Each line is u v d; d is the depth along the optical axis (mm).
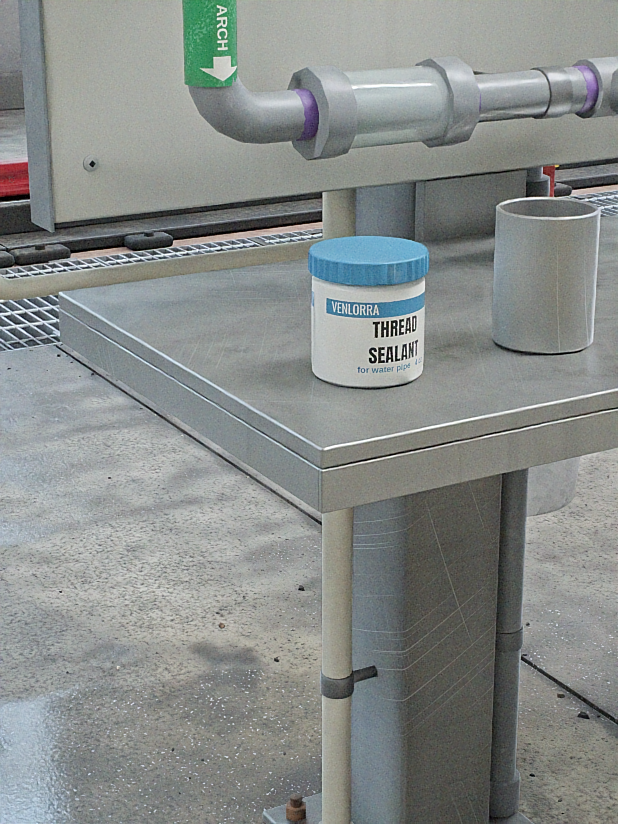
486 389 940
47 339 3216
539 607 2063
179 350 1014
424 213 1289
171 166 1167
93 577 2149
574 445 936
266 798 1649
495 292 1016
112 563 2191
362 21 1212
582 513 2355
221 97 1032
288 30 1183
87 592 2106
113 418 2750
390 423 885
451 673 1464
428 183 1283
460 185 1299
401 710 1453
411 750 1466
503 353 1008
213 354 1006
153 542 2257
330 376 947
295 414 899
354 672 1470
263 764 1710
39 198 1141
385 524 1423
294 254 1305
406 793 1478
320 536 2276
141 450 2603
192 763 1712
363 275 916
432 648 1444
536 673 1898
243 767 1704
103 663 1922
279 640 1977
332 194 1308
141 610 2056
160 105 1149
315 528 2303
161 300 1127
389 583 1434
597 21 1321
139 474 2503
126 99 1135
